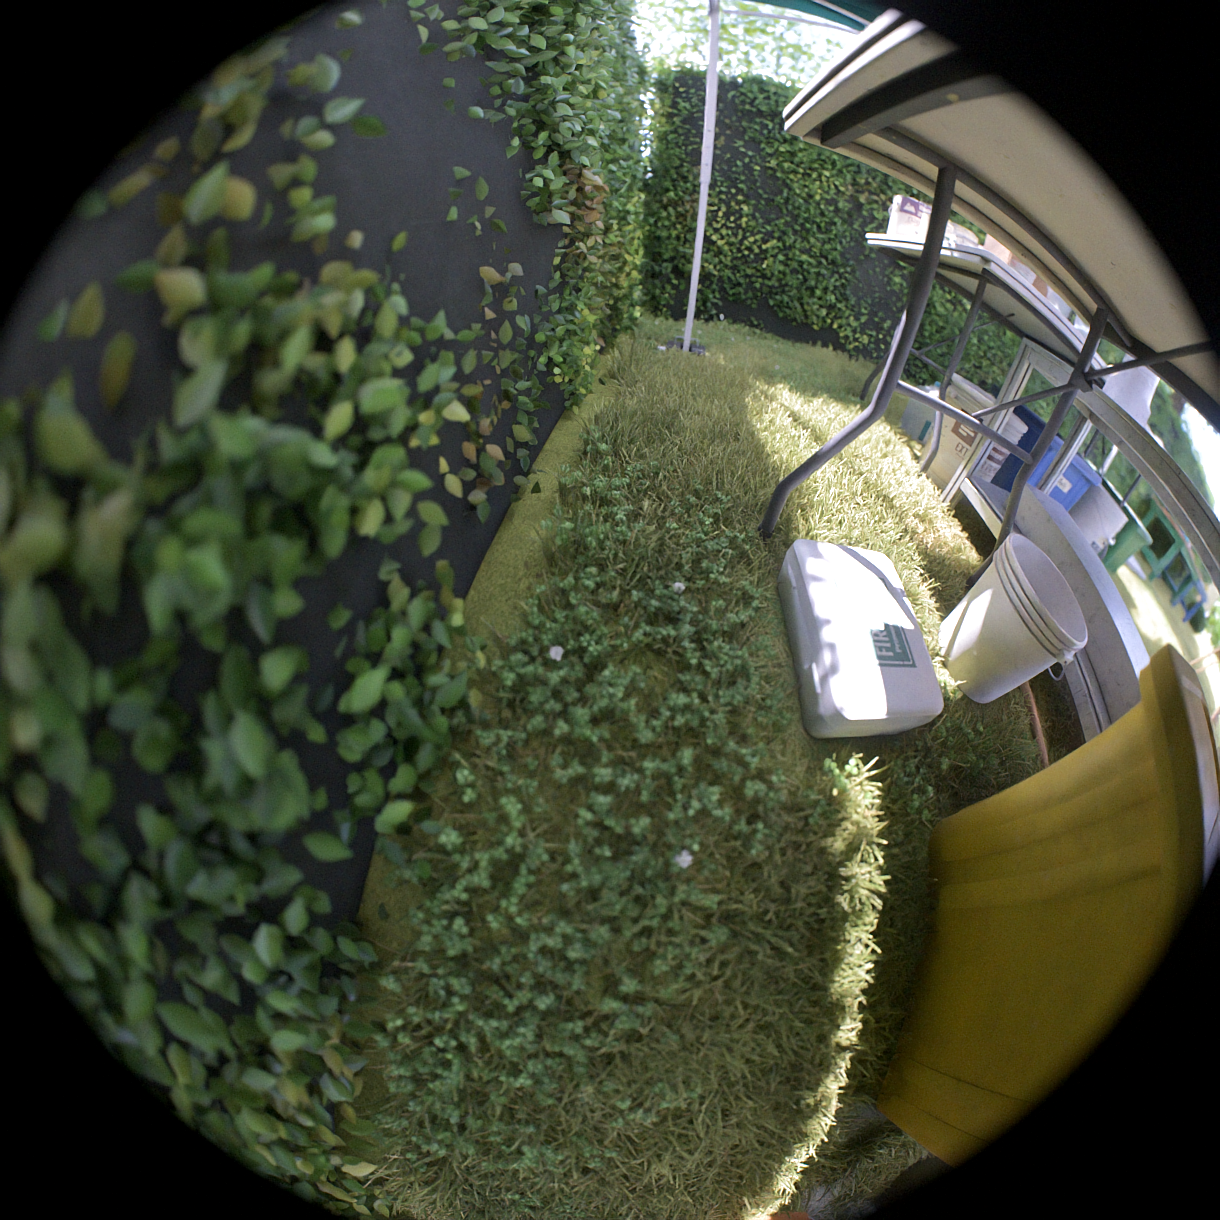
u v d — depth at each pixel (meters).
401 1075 0.132
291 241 0.104
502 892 0.299
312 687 0.242
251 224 0.069
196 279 0.054
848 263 1.161
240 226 0.063
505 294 0.421
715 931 0.269
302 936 0.173
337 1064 0.090
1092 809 0.090
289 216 0.089
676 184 1.050
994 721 0.379
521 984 0.250
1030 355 0.333
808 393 1.110
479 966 0.238
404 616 0.377
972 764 0.349
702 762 0.405
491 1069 0.178
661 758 0.424
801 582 0.488
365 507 0.234
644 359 1.105
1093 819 0.085
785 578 0.546
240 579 0.139
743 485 0.735
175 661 0.112
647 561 0.564
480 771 0.407
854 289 1.283
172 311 0.056
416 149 0.135
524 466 0.655
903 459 0.888
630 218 0.849
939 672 0.483
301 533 0.209
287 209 0.084
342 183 0.105
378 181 0.131
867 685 0.376
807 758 0.416
